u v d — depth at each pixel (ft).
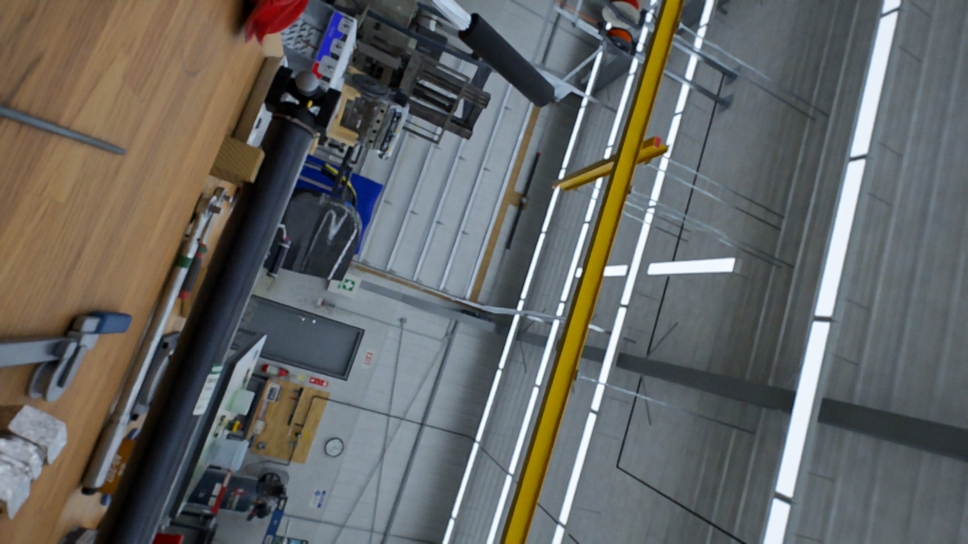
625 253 22.090
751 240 15.657
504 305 31.075
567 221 28.992
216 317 2.197
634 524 15.991
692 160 19.944
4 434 0.984
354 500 27.693
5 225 0.875
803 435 10.536
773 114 16.710
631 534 15.959
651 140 12.453
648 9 22.464
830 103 14.718
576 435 20.544
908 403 10.254
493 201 30.803
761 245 15.226
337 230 24.037
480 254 30.175
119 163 1.197
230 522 25.675
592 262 11.993
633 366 16.926
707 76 21.050
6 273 0.928
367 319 28.333
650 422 16.758
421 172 29.235
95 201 1.152
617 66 28.793
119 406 2.406
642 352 18.628
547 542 19.872
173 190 1.622
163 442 2.111
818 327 11.071
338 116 15.327
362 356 28.158
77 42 0.880
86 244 1.187
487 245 30.753
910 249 11.263
